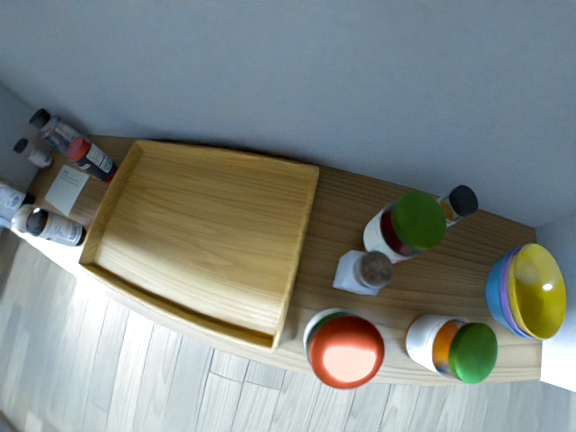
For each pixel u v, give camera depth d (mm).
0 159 268
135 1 124
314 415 572
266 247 292
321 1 120
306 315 265
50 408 491
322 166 346
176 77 221
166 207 315
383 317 260
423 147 240
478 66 122
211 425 550
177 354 650
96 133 393
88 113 316
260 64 191
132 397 567
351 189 330
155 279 274
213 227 302
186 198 320
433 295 267
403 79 166
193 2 130
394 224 200
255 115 270
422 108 188
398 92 181
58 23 133
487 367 136
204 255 288
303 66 185
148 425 527
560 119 117
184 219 307
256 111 262
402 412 555
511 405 499
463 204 211
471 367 138
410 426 528
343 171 342
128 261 282
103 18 137
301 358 244
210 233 299
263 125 287
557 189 191
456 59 126
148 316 260
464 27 100
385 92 187
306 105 235
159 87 240
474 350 144
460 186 220
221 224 304
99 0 118
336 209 318
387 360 238
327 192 329
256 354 246
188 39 168
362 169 327
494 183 244
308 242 301
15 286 696
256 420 565
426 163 265
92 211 322
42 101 284
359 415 564
